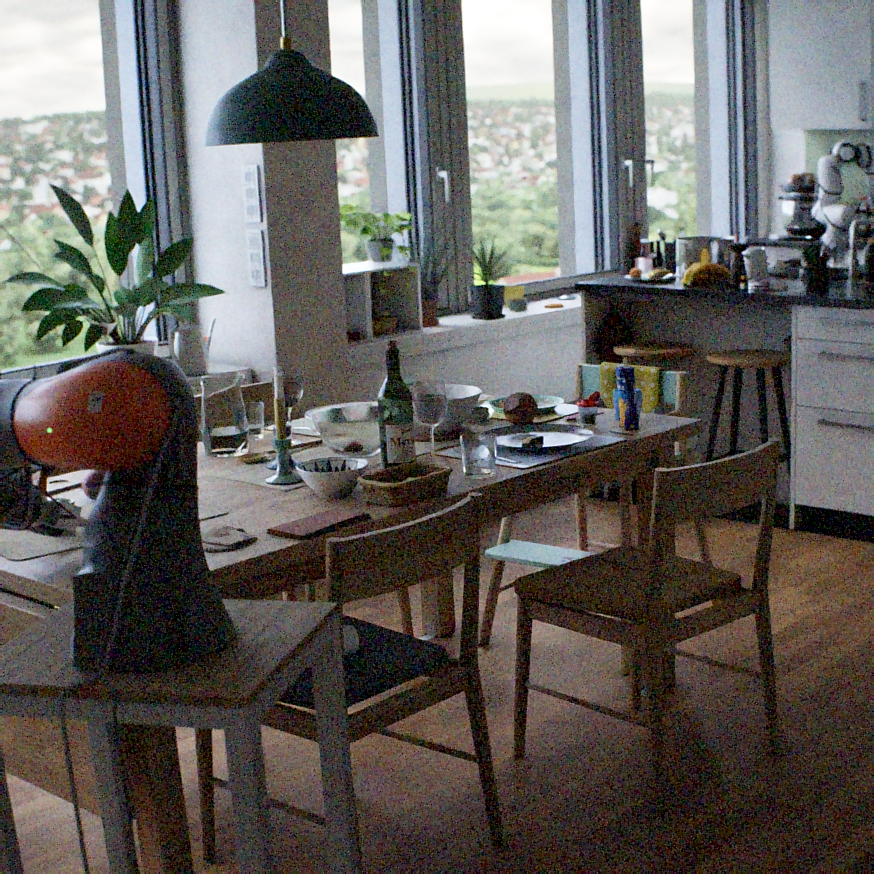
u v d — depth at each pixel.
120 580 1.980
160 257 4.995
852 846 2.995
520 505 3.335
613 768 3.432
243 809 1.970
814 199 7.043
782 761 3.424
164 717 1.955
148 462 2.030
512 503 3.312
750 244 7.617
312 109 2.994
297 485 3.192
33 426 1.983
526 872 2.960
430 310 6.105
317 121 2.994
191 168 5.252
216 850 3.092
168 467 2.057
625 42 7.153
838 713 3.686
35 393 1.994
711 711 3.740
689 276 5.432
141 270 4.850
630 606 3.185
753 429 5.708
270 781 3.427
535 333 6.467
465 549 2.829
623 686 3.934
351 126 3.039
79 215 4.810
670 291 5.423
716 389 5.428
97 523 2.051
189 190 5.292
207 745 2.964
